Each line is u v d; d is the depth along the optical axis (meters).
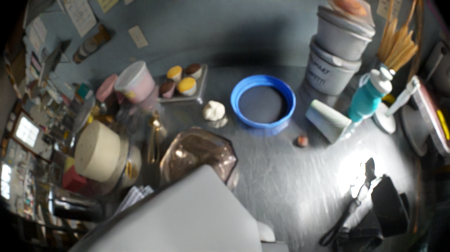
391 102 0.300
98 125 0.324
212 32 0.466
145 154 0.371
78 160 0.272
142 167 0.351
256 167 0.309
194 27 0.446
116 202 0.301
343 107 0.344
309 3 0.297
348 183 0.241
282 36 0.445
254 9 0.367
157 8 0.355
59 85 0.660
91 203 0.234
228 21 0.420
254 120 0.368
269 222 0.243
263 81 0.422
